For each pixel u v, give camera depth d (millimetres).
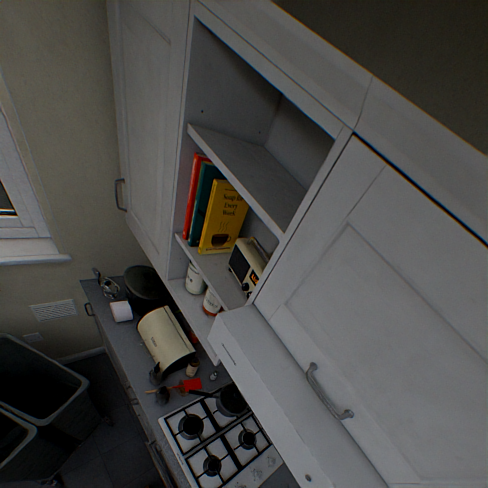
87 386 1088
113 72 705
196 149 604
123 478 1644
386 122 258
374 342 370
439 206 261
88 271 1309
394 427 399
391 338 347
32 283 1188
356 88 264
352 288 367
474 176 220
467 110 399
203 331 900
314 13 513
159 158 679
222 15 372
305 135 601
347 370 433
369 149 287
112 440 1735
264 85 569
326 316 423
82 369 1906
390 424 404
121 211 1136
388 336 350
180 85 503
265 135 676
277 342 537
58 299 1352
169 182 678
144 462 1745
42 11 604
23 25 606
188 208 698
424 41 408
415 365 335
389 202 291
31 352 1101
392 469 427
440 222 261
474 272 254
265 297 531
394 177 278
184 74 482
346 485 416
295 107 595
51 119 766
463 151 217
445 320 292
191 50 450
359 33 469
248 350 488
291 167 660
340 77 273
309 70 301
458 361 297
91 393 1841
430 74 416
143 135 701
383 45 449
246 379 511
